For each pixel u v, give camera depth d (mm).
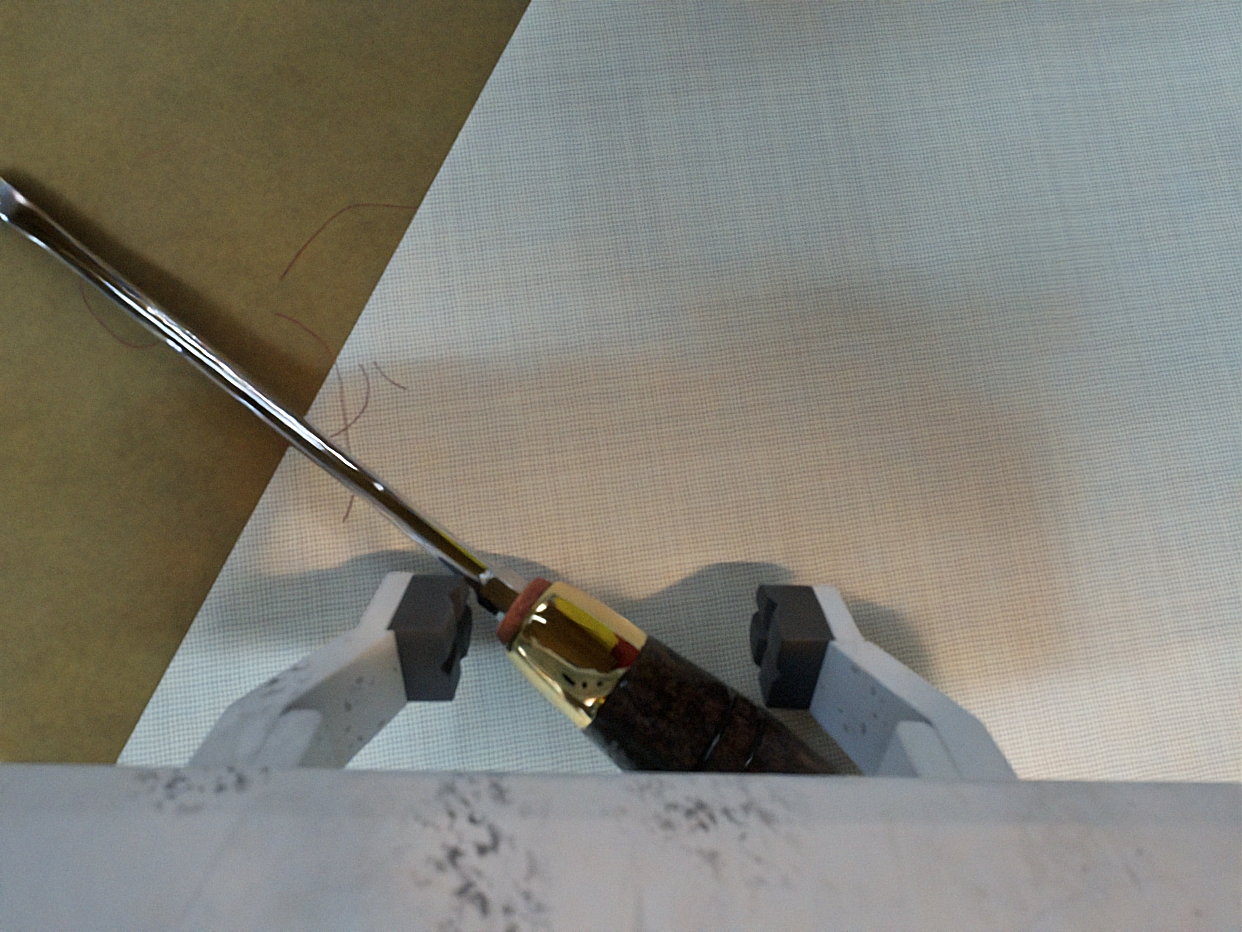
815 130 140
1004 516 131
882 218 138
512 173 135
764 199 138
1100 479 133
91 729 117
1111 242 141
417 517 113
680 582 125
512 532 125
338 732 92
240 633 120
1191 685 129
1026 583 129
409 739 119
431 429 127
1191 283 140
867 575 128
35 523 121
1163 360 138
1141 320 139
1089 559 131
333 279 131
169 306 128
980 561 130
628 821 62
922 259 137
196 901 54
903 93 143
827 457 130
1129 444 135
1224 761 127
